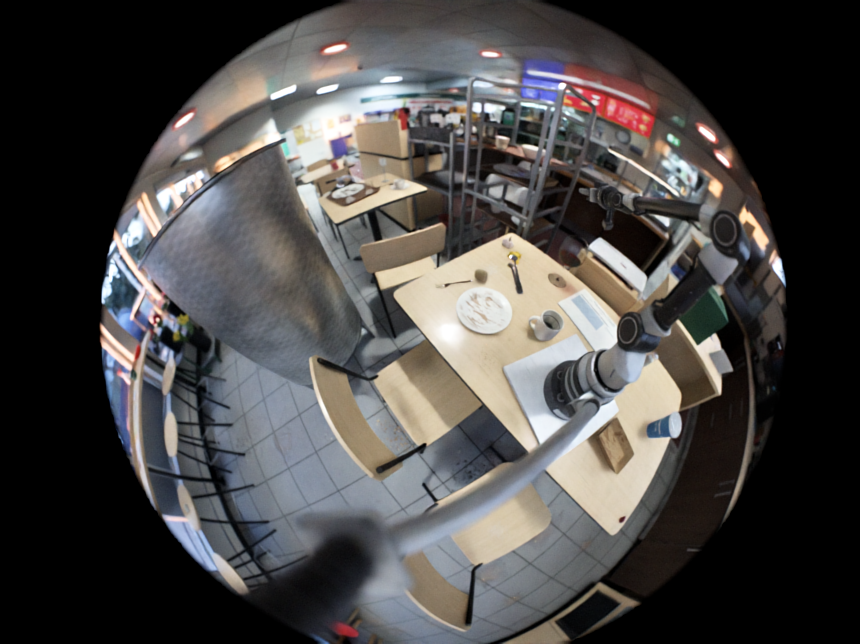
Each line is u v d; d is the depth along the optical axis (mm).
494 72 1874
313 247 608
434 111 1610
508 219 1141
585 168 1637
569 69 797
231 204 240
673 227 3285
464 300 682
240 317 411
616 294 663
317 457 983
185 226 151
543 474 947
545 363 557
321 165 2295
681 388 599
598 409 257
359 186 1298
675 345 604
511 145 919
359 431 488
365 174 2059
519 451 1040
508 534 486
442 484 948
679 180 1715
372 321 1527
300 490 836
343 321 878
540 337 593
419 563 295
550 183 838
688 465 554
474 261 808
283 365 676
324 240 2164
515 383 529
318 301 676
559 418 470
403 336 1459
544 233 2224
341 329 869
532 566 573
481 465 1006
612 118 1423
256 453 910
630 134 1422
